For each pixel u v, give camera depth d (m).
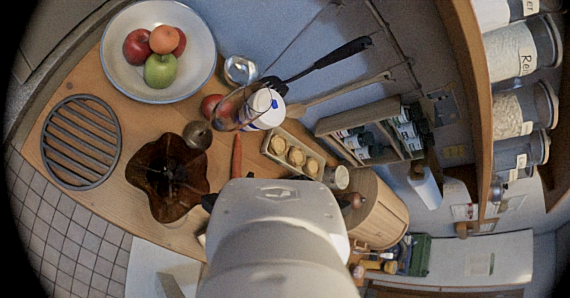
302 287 0.055
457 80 0.369
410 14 0.298
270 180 0.196
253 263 0.067
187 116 0.417
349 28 0.365
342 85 0.500
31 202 0.403
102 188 0.262
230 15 0.399
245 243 0.080
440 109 0.454
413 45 0.348
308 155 0.667
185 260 0.990
